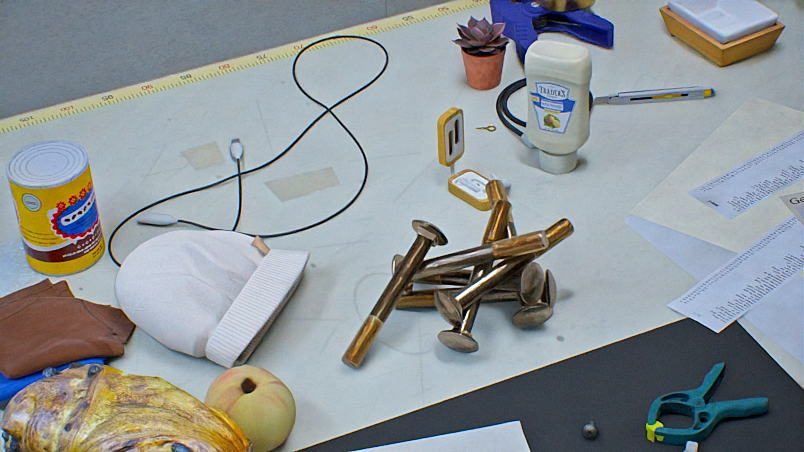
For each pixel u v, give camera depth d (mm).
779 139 1908
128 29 3039
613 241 1773
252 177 1902
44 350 1622
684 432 1511
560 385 1591
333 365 1636
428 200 1849
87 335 1654
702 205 1813
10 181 1722
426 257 1767
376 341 1662
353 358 1618
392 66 2082
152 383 1418
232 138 1969
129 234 1826
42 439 1392
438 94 2024
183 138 1974
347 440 1545
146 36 3062
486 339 1656
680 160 1887
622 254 1754
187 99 2044
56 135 1993
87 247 1767
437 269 1658
